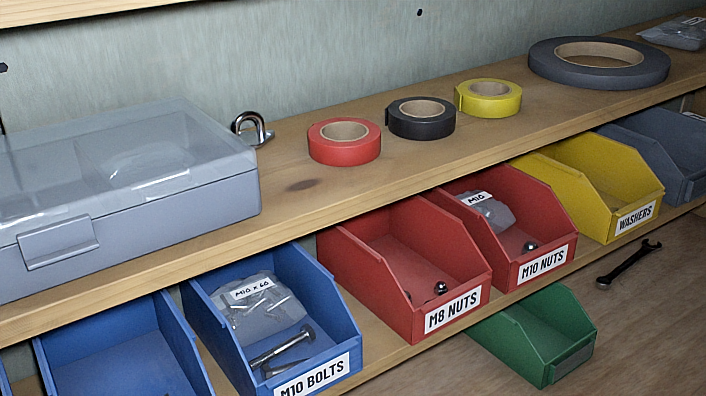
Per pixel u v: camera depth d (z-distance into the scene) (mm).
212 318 544
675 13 933
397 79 681
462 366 811
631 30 852
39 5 303
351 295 661
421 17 666
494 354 824
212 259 427
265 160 534
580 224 751
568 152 860
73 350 574
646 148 813
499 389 777
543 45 749
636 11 877
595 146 822
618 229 734
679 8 934
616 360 816
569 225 690
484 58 744
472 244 634
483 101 596
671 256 1010
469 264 648
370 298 630
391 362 592
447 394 771
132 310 590
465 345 843
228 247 431
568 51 758
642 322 878
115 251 401
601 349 834
